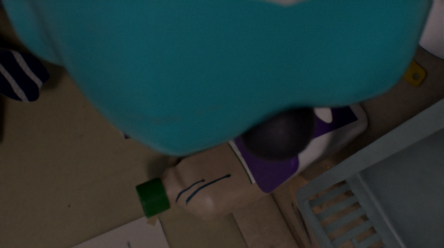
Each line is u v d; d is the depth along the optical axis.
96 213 0.657
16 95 0.598
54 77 0.755
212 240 0.683
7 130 0.686
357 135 0.399
